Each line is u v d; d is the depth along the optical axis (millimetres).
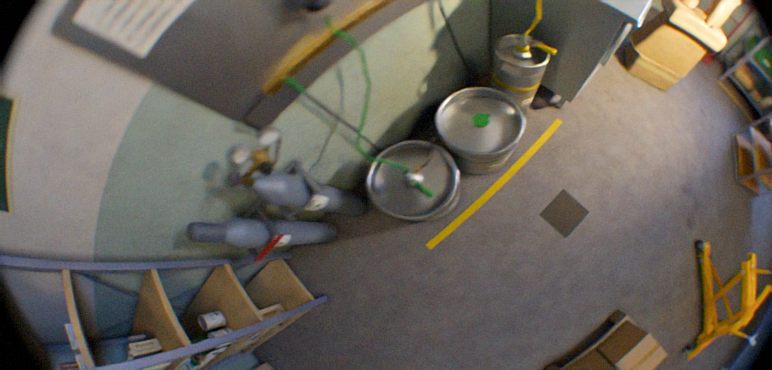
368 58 714
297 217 1248
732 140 585
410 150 1035
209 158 586
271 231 842
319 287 1372
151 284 560
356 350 1207
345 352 1222
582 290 930
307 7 379
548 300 981
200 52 342
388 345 1165
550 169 1131
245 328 721
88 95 192
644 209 893
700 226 689
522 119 854
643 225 878
